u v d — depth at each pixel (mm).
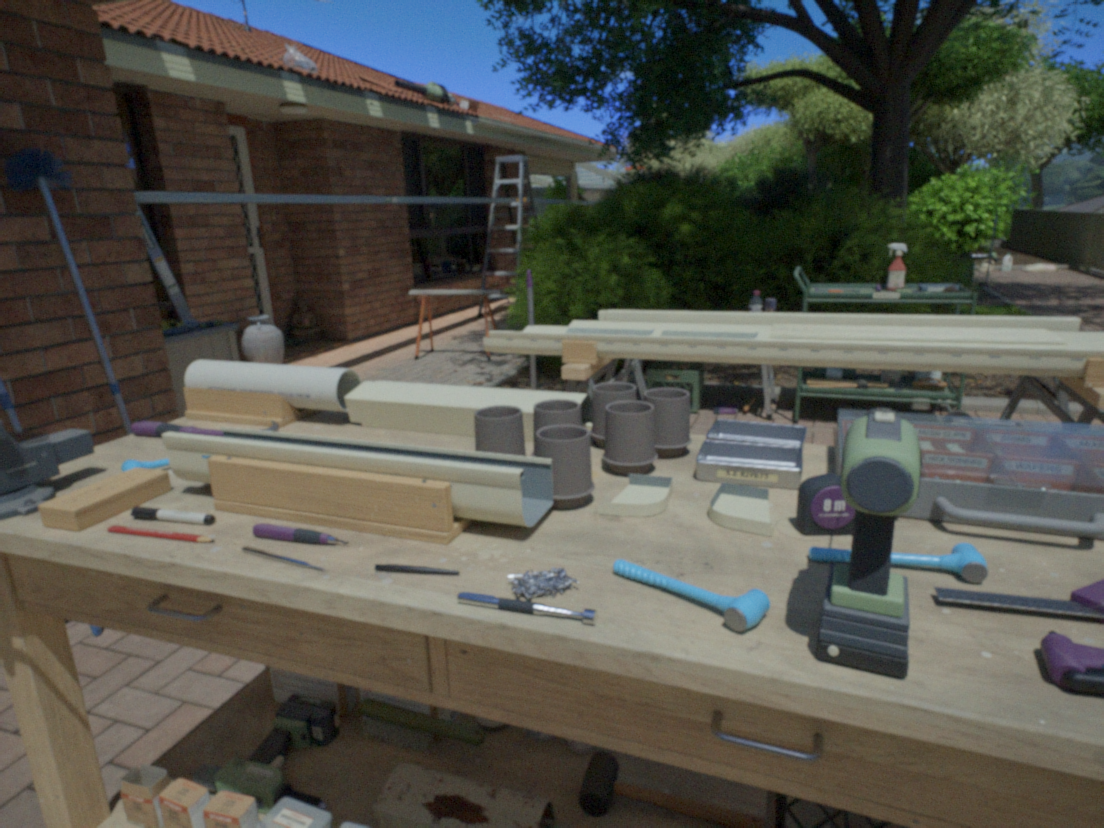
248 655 1013
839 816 1302
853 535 644
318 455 993
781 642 707
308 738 1495
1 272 2298
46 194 2303
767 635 719
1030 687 637
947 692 632
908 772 700
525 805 1241
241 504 1048
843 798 738
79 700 1283
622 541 928
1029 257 13727
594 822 1301
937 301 3830
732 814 1279
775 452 1172
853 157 18261
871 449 591
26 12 2316
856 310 5382
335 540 940
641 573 816
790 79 15415
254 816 1268
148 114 5142
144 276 2752
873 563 638
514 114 13965
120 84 5016
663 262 5981
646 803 1338
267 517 1036
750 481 1092
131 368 2731
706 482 1115
